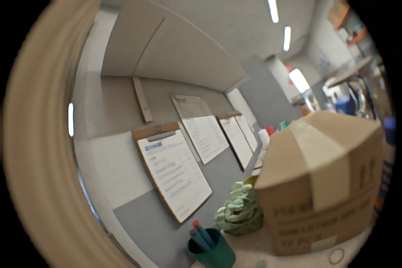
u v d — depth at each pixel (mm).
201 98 545
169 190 233
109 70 223
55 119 62
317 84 2486
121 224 138
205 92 623
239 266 116
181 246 185
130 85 292
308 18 785
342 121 72
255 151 802
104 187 152
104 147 184
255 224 209
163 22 176
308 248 54
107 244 76
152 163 236
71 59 98
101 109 204
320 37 1006
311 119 187
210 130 474
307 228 66
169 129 315
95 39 221
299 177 80
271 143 246
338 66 1003
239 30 1327
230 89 860
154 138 264
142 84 328
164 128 305
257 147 885
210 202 313
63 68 69
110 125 211
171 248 169
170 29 210
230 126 612
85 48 182
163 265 130
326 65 1560
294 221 81
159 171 239
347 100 747
